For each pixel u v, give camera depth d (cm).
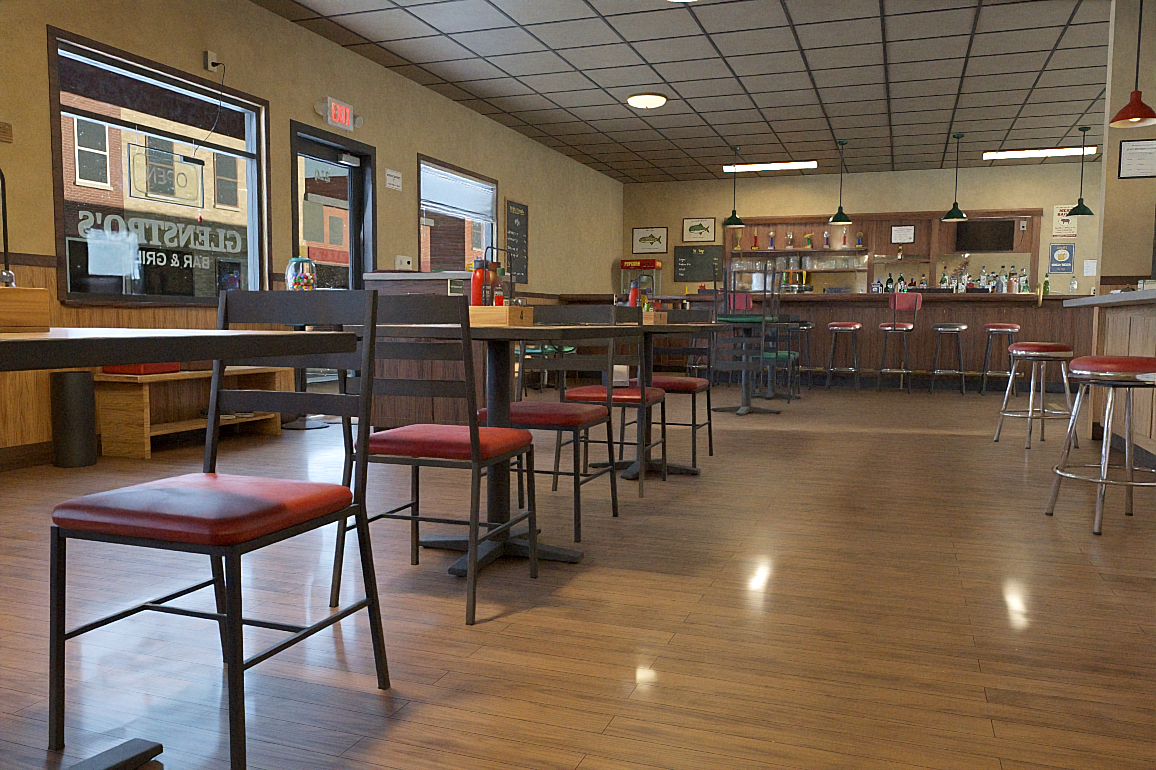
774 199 1306.6
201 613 172.2
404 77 777.9
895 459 503.4
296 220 646.6
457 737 165.9
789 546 307.9
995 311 1001.9
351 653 206.9
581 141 1056.4
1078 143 1045.6
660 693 186.1
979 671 199.1
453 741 164.3
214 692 184.9
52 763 155.1
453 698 182.9
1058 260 1186.7
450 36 665.8
